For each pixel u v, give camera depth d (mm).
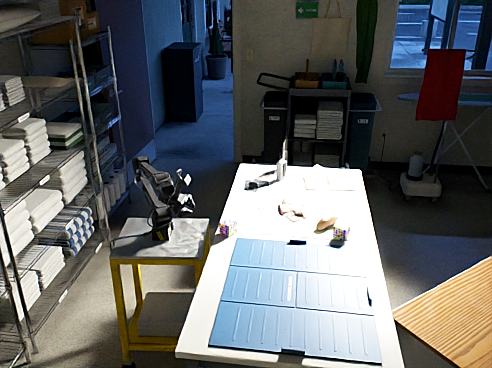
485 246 3762
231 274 1979
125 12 4375
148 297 2742
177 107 6526
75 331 2948
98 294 3264
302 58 4719
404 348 1906
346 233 2199
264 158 4780
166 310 2641
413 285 3331
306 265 2031
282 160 2788
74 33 3258
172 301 2708
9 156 2655
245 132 5137
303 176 2847
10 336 2910
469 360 1714
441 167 4986
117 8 4217
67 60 3859
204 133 6176
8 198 2737
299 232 2282
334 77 4358
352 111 4370
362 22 4454
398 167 5052
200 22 8479
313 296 1851
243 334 1671
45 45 3527
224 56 8891
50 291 3052
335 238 2231
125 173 4309
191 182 4844
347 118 4401
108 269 3519
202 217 4195
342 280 1941
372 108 4375
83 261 3615
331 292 1871
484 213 4233
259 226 2335
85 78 3203
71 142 3158
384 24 4483
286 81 4838
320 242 2205
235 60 4816
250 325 1708
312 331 1683
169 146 5762
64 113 3773
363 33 4488
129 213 4273
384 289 1899
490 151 4849
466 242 3816
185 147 5729
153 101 6061
